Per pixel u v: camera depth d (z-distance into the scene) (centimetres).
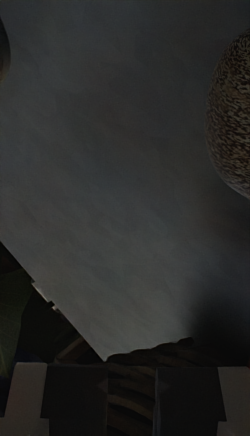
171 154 33.8
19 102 38.5
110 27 30.8
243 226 34.1
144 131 33.9
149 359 40.0
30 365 13.7
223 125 25.1
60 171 40.4
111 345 51.0
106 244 42.5
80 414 12.5
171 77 30.6
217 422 12.5
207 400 12.9
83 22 31.6
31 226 46.6
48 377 13.4
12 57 36.3
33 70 36.0
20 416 12.4
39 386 13.1
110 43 31.5
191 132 32.1
